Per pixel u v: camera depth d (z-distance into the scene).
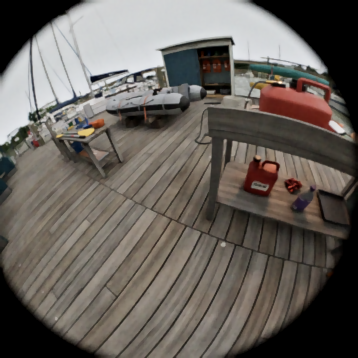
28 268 0.792
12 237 1.133
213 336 0.395
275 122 0.346
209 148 1.813
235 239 0.868
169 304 0.619
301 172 1.127
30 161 4.015
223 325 0.439
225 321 0.457
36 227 1.262
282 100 0.333
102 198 1.474
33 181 2.372
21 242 1.068
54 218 1.348
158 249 0.942
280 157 1.396
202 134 2.163
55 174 2.278
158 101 2.121
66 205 1.495
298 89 0.285
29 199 1.821
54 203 1.575
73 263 0.893
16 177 3.204
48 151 3.968
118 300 0.659
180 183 1.425
